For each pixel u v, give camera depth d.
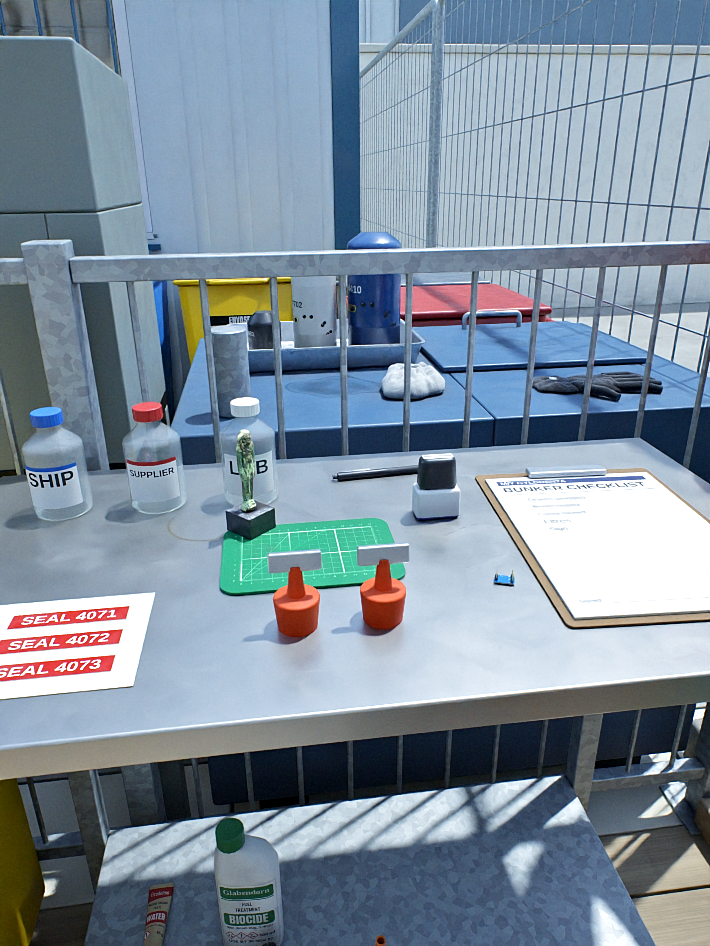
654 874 1.294
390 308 1.441
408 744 1.347
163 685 0.525
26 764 0.477
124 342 1.022
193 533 0.752
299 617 0.568
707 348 1.024
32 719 0.494
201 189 3.001
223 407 1.111
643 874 1.294
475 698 0.509
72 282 0.864
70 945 1.188
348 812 1.169
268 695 0.513
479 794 1.199
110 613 0.611
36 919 1.122
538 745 1.394
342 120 2.965
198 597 0.636
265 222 3.094
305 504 0.815
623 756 1.439
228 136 2.942
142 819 1.205
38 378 0.983
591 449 0.968
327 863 1.082
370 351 1.382
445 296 2.085
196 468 0.922
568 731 1.390
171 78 2.833
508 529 0.744
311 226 3.127
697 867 1.306
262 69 2.863
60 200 0.899
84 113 0.868
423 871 1.068
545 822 1.146
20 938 1.053
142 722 0.490
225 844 0.881
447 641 0.571
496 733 1.266
